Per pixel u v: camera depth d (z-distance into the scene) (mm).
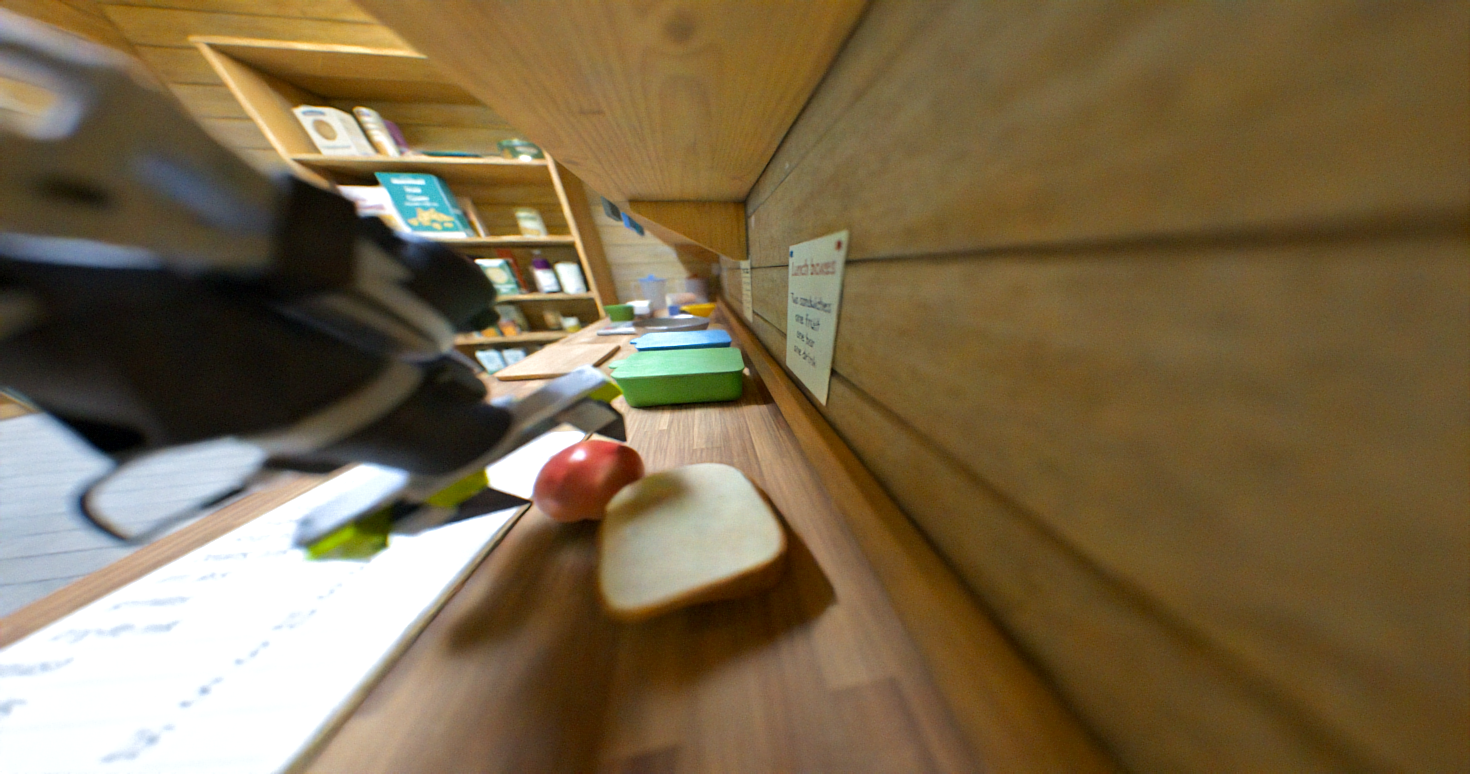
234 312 88
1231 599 64
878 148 160
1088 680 94
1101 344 80
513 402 178
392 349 130
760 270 515
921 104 128
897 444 179
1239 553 62
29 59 56
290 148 1032
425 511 156
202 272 88
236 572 196
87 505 95
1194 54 59
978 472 124
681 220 557
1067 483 92
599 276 1483
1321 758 57
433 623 168
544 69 186
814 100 226
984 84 101
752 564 154
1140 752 83
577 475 207
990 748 110
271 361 92
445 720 131
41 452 1698
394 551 208
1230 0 55
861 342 205
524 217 1350
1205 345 63
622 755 120
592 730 127
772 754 120
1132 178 70
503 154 1160
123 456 94
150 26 1007
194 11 1005
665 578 148
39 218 58
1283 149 52
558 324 1654
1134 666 82
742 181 430
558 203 1449
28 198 57
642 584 146
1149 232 70
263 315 94
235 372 85
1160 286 68
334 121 1017
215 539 222
